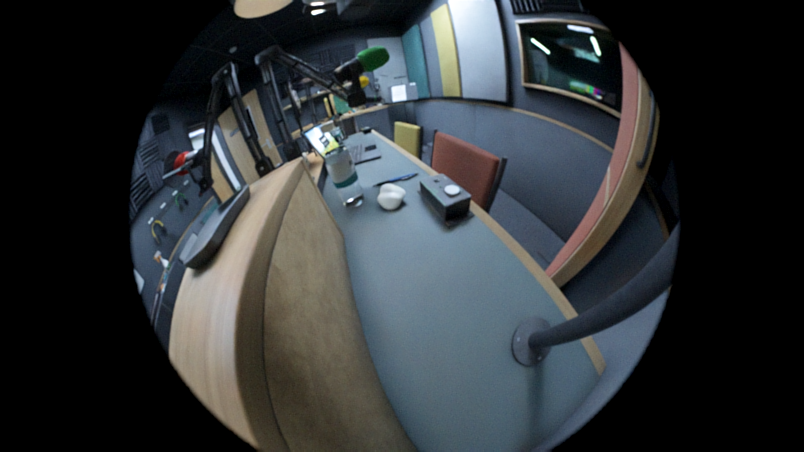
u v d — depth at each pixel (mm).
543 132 780
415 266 246
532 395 54
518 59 585
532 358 95
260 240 72
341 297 169
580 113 412
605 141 316
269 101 255
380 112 1970
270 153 1856
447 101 1683
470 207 328
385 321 185
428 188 329
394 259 262
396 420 70
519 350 111
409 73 2014
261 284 59
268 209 93
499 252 234
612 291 124
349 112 1896
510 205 1320
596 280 271
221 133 1151
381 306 203
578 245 258
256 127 1484
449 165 603
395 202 347
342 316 144
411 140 867
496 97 985
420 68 1692
